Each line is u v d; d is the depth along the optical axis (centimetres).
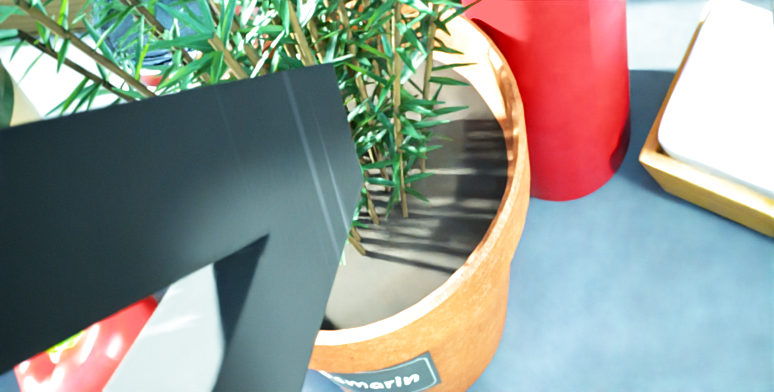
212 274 6.7
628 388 46.0
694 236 48.7
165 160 5.6
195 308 6.5
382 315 38.8
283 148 7.1
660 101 52.9
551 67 43.0
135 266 5.3
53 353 47.4
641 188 50.7
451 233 39.7
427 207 40.6
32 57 66.9
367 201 37.2
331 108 8.0
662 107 48.3
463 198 40.4
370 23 26.3
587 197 51.3
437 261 39.3
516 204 37.4
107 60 28.6
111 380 6.3
